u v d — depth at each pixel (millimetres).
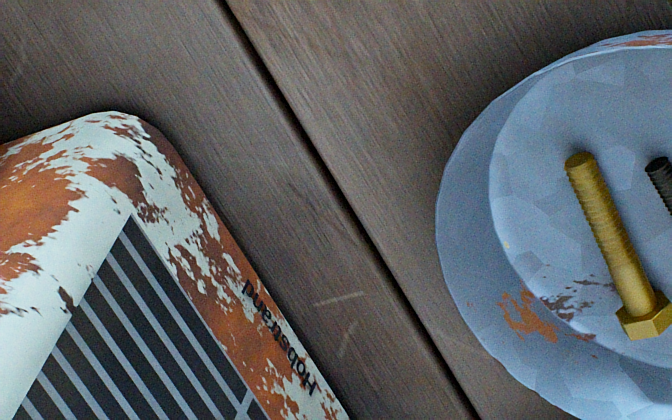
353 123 620
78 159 617
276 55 612
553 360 632
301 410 666
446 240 605
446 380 675
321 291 666
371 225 642
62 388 561
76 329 574
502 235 625
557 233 618
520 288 632
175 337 615
